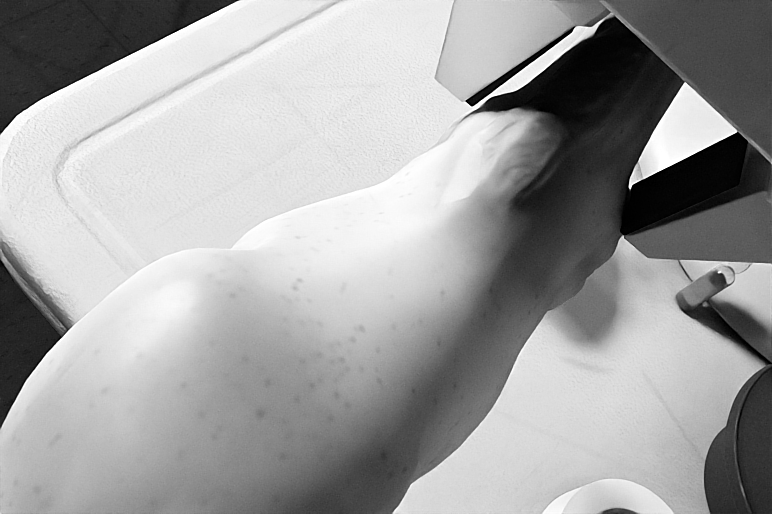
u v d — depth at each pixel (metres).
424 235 0.132
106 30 1.228
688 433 0.351
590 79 0.138
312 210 0.140
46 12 1.211
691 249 0.156
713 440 0.352
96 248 0.309
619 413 0.345
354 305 0.119
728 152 0.148
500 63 0.139
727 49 0.095
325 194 0.348
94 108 0.334
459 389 0.128
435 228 0.133
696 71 0.099
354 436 0.109
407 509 0.302
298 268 0.120
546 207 0.139
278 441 0.105
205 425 0.104
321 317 0.115
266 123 0.355
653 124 0.149
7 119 1.122
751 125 0.102
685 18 0.094
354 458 0.109
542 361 0.345
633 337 0.364
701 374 0.366
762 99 0.098
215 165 0.339
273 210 0.338
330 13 0.392
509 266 0.137
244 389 0.106
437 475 0.311
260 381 0.107
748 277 0.372
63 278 0.301
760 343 0.374
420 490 0.306
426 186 0.141
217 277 0.113
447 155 0.144
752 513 0.297
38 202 0.310
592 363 0.352
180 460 0.103
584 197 0.142
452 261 0.131
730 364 0.374
